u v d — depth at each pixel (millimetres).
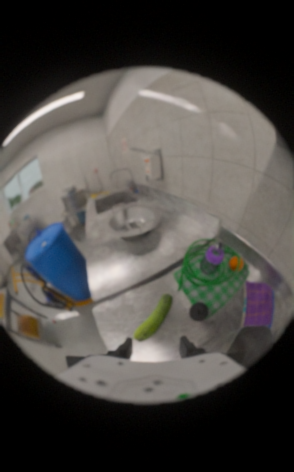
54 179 1507
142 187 1047
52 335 508
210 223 479
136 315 254
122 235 431
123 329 218
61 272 643
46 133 678
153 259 415
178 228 552
